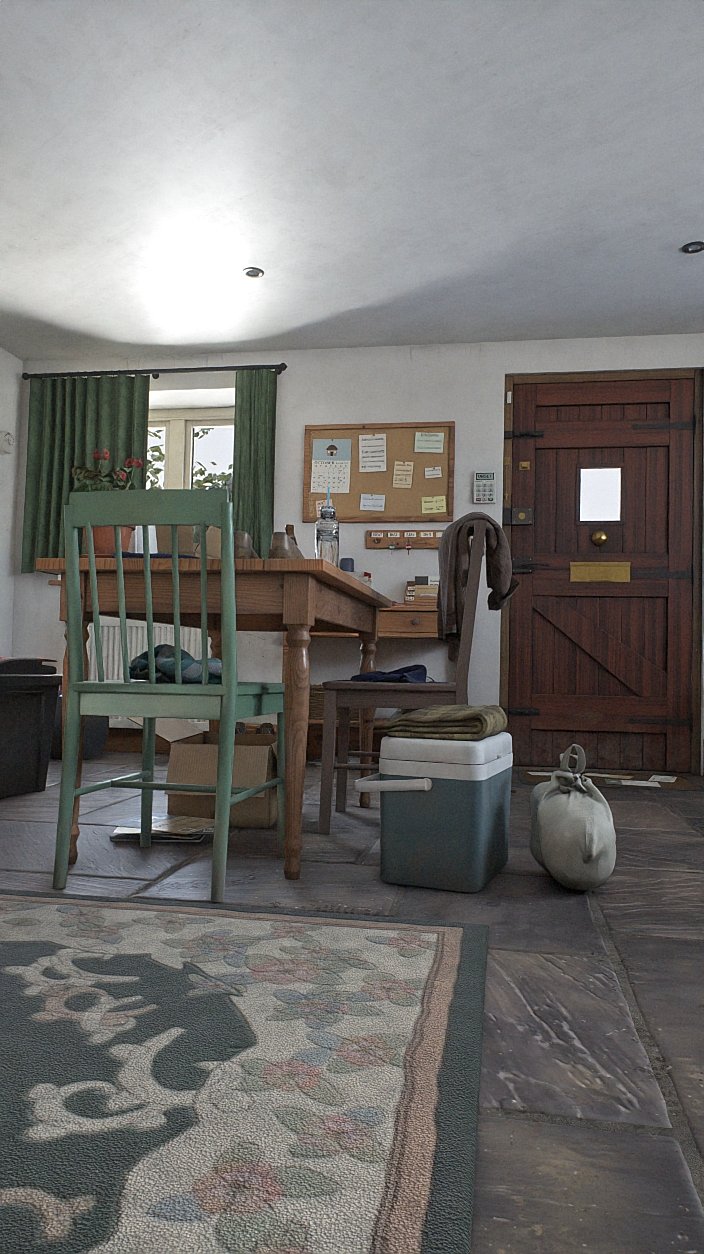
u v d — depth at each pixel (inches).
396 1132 34.95
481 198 119.94
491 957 57.79
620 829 105.89
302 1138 34.35
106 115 103.55
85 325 168.84
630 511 168.64
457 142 107.28
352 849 90.72
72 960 54.03
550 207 121.87
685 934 64.01
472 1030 44.99
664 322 160.98
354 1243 28.18
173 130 106.18
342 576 84.24
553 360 170.32
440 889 75.26
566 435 170.44
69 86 98.46
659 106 99.58
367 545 174.48
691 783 149.33
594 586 168.33
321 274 144.43
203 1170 32.04
